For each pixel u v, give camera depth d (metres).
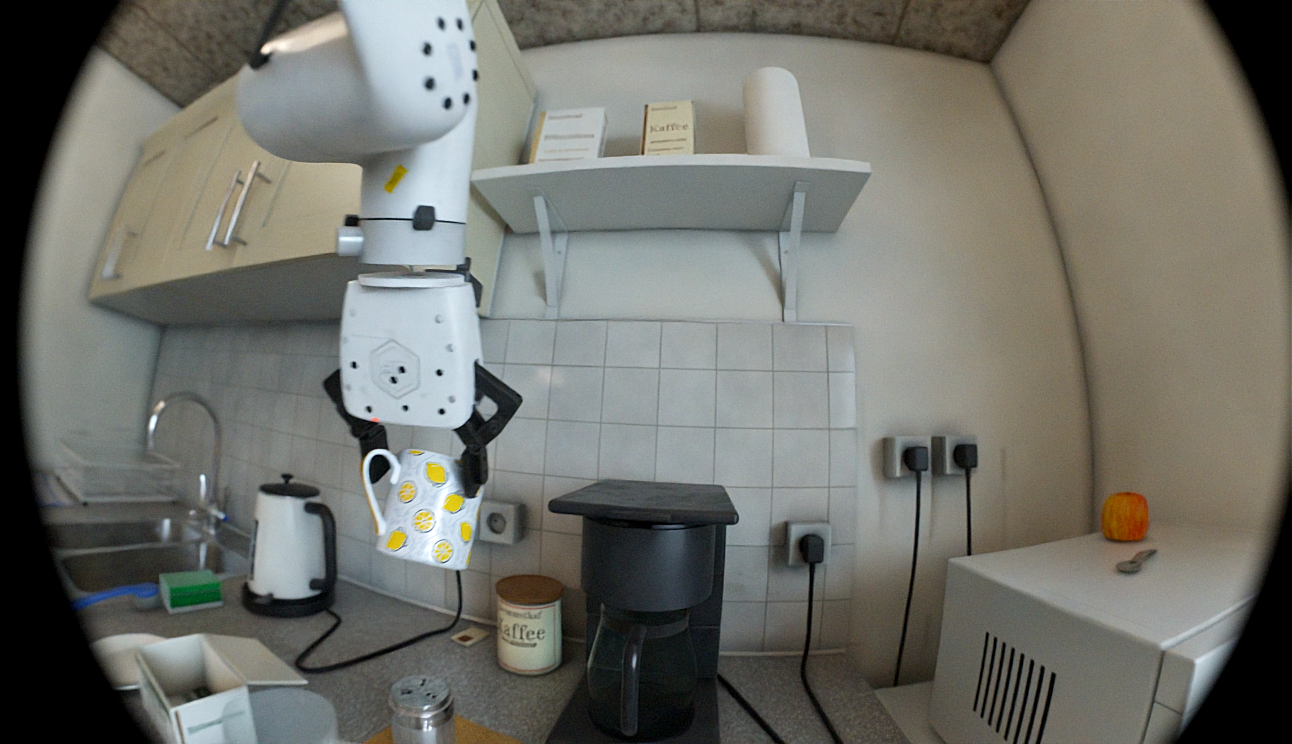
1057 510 0.571
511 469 0.691
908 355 0.677
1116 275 0.531
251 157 0.570
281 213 0.508
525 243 0.803
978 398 0.644
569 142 0.702
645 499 0.421
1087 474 0.576
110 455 0.625
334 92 0.121
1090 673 0.181
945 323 0.682
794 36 0.885
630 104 0.867
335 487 0.714
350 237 0.206
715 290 0.740
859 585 0.595
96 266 0.639
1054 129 0.645
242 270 0.502
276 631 0.401
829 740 0.343
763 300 0.727
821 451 0.648
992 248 0.705
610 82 0.892
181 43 0.612
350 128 0.137
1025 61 0.681
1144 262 0.460
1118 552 0.312
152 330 0.876
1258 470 0.228
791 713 0.407
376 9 0.100
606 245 0.783
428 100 0.140
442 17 0.126
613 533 0.372
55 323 0.507
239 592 0.458
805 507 0.630
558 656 0.520
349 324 0.229
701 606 0.484
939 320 0.685
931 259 0.713
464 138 0.228
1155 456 0.426
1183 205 0.361
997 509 0.592
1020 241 0.702
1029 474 0.597
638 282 0.758
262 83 0.121
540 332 0.745
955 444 0.587
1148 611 0.174
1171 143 0.359
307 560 0.514
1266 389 0.229
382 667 0.413
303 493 0.542
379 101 0.126
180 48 0.625
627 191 0.653
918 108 0.801
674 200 0.675
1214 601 0.138
